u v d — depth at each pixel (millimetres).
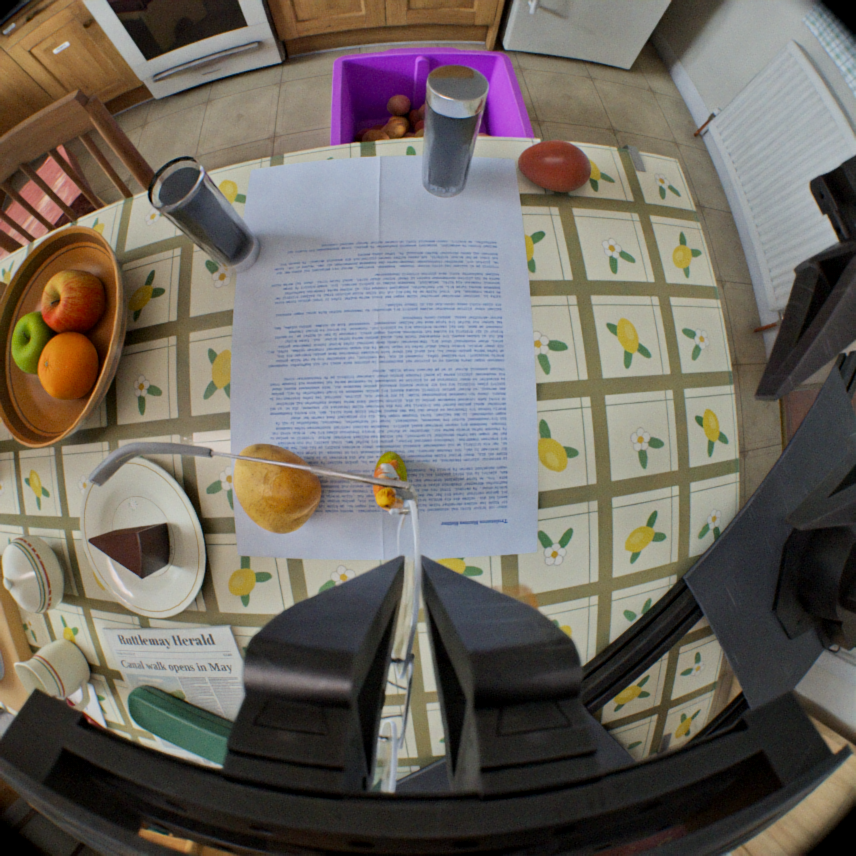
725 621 359
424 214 407
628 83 1209
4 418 322
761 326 1151
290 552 395
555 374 406
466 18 1007
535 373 406
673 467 408
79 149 1143
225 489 395
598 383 409
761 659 359
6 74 526
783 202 855
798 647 361
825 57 415
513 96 877
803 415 1192
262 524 349
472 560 400
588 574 402
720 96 1007
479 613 83
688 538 408
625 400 408
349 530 397
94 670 384
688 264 415
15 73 553
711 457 409
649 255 415
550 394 408
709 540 407
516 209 410
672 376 412
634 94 1208
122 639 380
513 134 943
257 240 392
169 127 1155
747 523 362
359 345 402
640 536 405
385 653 103
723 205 1203
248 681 59
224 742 343
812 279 95
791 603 353
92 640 385
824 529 342
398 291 404
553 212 411
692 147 1208
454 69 254
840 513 83
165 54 876
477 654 64
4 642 342
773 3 453
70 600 386
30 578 314
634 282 414
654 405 409
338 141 858
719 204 1203
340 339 401
